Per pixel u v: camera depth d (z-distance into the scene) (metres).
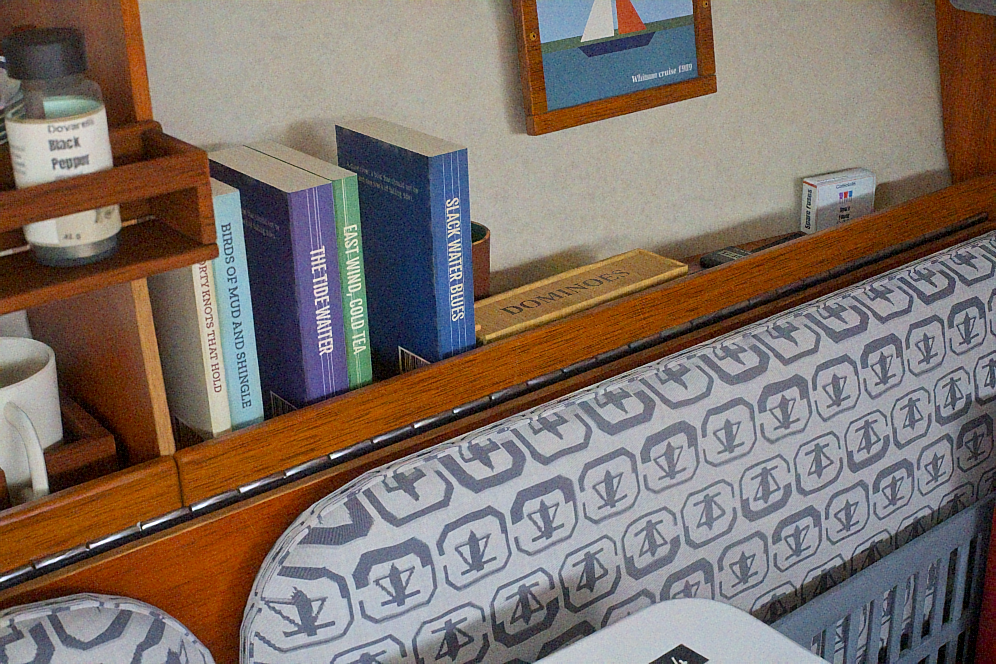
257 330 0.870
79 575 0.730
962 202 1.179
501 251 1.096
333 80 1.001
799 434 0.966
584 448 0.855
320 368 0.837
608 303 0.957
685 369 0.922
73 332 0.839
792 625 0.942
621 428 0.874
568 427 0.857
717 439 0.921
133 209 0.662
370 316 0.957
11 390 0.760
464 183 0.868
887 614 1.077
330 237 0.813
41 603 0.689
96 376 0.827
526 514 0.826
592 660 0.719
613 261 1.042
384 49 1.016
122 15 0.643
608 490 0.866
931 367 1.052
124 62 0.655
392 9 1.012
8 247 0.629
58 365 0.882
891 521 1.044
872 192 1.228
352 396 0.834
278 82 0.978
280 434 0.806
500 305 0.968
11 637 0.666
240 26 0.953
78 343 0.837
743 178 1.202
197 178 0.616
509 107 1.083
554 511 0.839
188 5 0.930
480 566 0.807
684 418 0.903
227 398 0.803
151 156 0.649
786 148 1.220
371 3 1.002
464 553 0.800
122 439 0.820
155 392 0.763
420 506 0.787
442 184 0.857
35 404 0.776
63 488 0.786
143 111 0.663
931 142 1.295
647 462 0.885
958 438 1.085
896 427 1.031
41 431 0.785
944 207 1.164
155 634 0.708
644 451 0.883
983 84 1.244
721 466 0.926
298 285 0.810
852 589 0.979
